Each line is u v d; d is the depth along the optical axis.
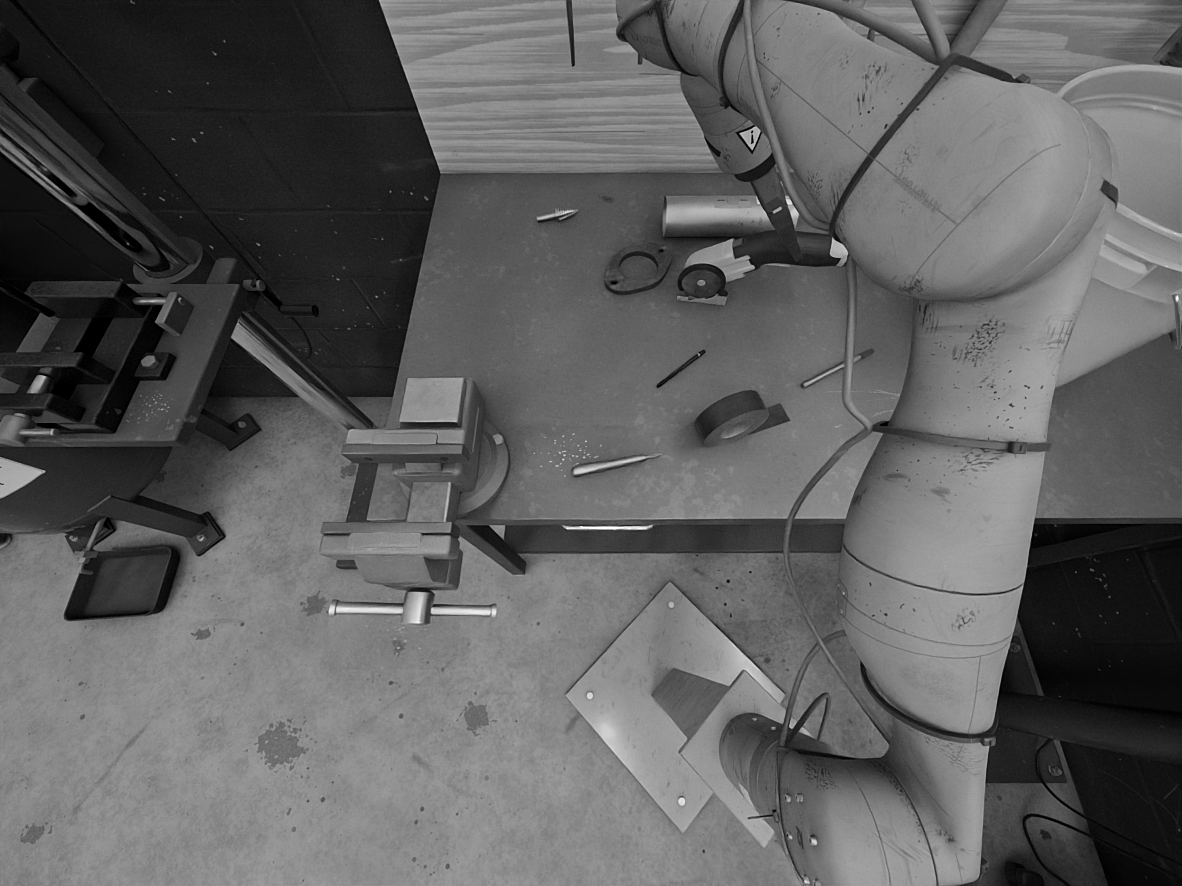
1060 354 0.238
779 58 0.266
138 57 0.728
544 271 0.786
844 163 0.234
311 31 0.698
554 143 0.832
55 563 1.472
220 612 1.412
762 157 0.484
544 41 0.692
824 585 1.443
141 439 0.598
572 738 1.278
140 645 1.375
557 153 0.849
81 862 1.171
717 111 0.439
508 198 0.858
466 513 0.606
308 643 1.377
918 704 0.272
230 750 1.268
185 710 1.307
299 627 1.395
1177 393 0.689
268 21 0.687
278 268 1.135
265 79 0.757
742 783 0.492
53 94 0.771
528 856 1.175
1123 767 1.116
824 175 0.246
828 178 0.244
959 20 0.670
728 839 1.188
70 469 1.106
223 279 0.745
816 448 0.653
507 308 0.754
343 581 1.449
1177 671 1.010
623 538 1.318
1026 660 1.339
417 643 1.377
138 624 1.399
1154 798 1.053
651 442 0.657
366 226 1.022
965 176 0.191
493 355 0.717
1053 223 0.190
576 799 1.223
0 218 1.001
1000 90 0.185
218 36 0.703
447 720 1.296
